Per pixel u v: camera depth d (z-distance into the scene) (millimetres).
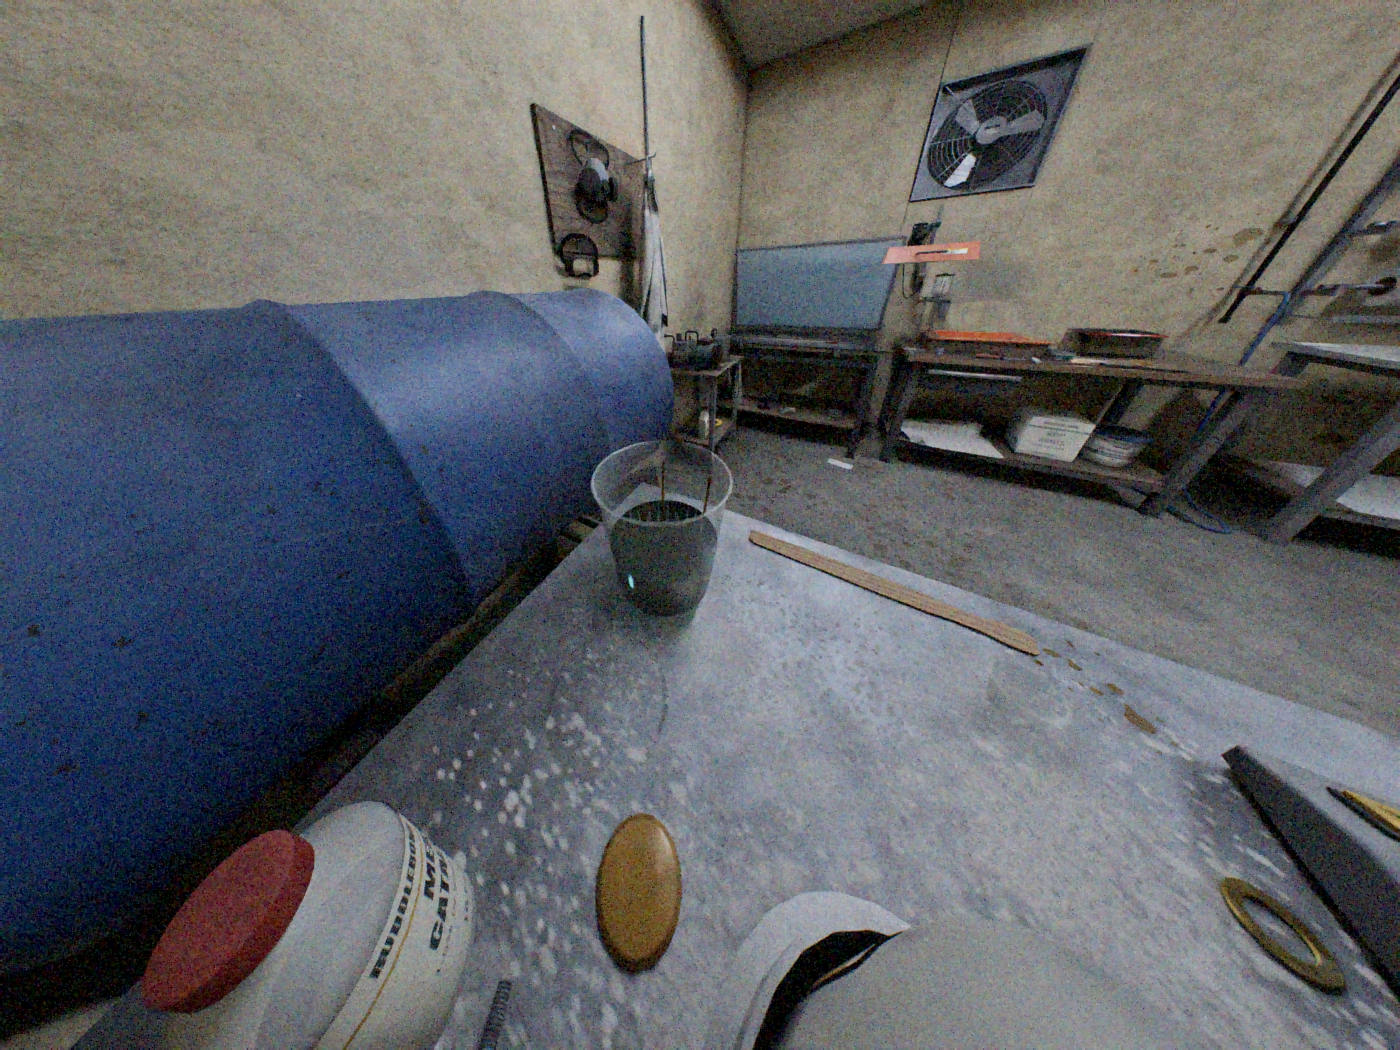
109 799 197
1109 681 290
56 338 243
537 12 912
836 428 2728
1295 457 1751
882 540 1560
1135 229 1734
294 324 329
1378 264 1443
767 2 1749
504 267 970
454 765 253
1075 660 306
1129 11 1514
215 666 226
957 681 294
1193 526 1575
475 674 312
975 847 209
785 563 422
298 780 755
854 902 190
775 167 2447
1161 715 267
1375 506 1343
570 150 1077
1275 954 172
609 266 1388
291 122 570
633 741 263
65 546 191
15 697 172
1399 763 237
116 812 201
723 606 369
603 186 1142
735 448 2464
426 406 359
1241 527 1559
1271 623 1141
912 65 1912
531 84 936
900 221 2202
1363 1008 160
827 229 2428
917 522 1664
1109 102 1630
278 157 565
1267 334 1652
